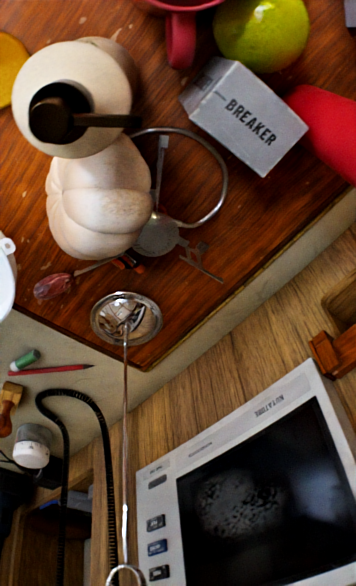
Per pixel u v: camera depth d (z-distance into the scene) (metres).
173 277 0.414
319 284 0.386
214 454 0.351
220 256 0.401
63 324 0.445
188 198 0.356
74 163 0.243
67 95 0.153
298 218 0.378
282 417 0.309
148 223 0.305
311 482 0.252
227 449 0.341
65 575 0.682
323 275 0.388
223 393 0.425
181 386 0.498
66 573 0.687
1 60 0.246
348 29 0.258
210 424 0.415
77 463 0.624
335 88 0.293
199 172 0.340
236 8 0.202
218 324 0.465
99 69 0.168
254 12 0.198
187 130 0.310
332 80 0.288
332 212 0.376
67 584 0.668
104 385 0.525
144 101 0.294
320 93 0.253
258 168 0.249
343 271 0.366
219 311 0.451
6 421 0.473
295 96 0.275
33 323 0.440
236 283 0.427
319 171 0.345
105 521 0.472
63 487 0.482
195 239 0.386
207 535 0.299
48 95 0.151
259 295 0.441
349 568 0.193
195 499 0.335
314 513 0.236
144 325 0.438
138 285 0.417
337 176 0.349
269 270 0.418
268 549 0.246
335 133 0.212
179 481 0.367
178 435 0.450
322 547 0.215
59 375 0.505
